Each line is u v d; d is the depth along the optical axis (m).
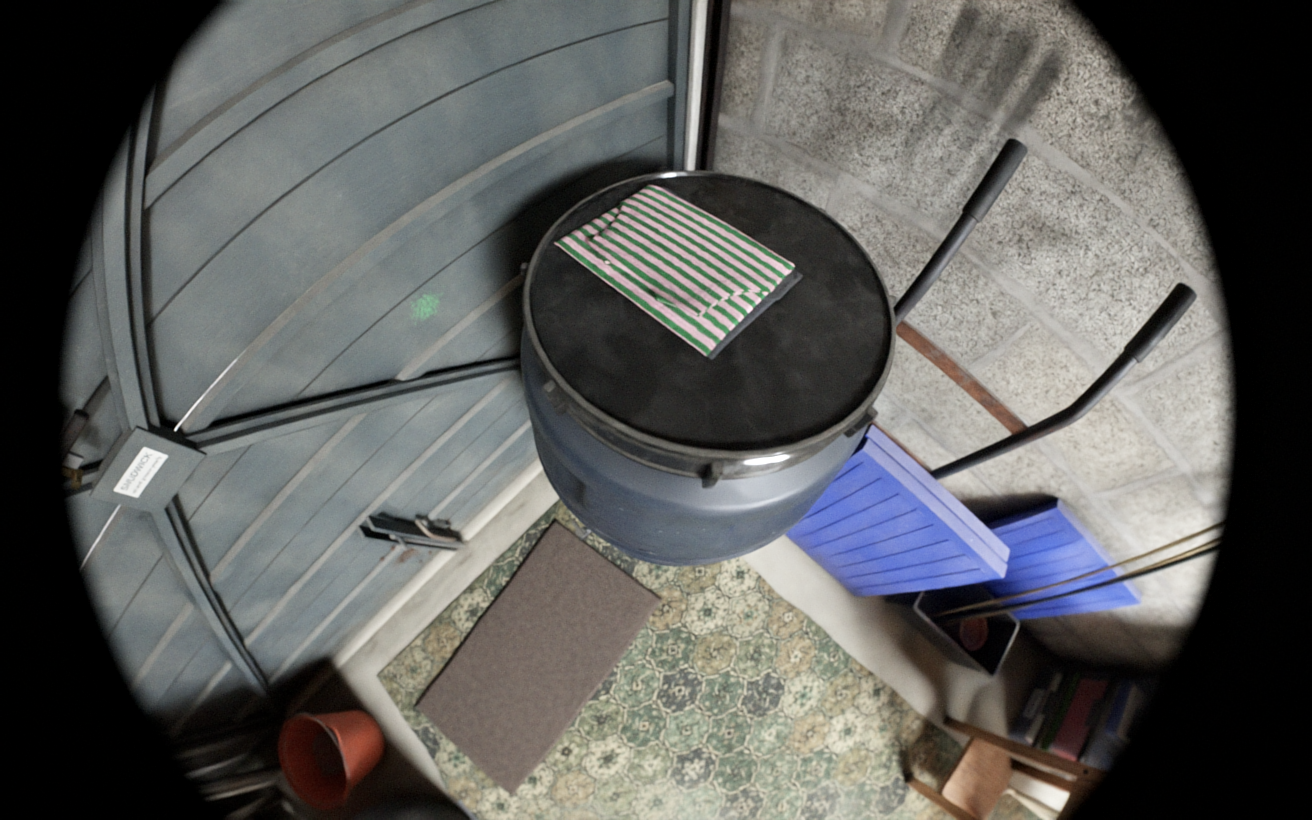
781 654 1.024
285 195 0.302
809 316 0.370
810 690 0.969
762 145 0.672
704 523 0.397
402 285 0.514
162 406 0.288
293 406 0.454
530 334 0.355
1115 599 0.539
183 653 0.444
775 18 0.447
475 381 0.748
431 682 0.990
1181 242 0.222
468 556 1.177
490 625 1.073
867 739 0.882
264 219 0.296
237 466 0.427
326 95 0.265
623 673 1.018
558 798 0.844
